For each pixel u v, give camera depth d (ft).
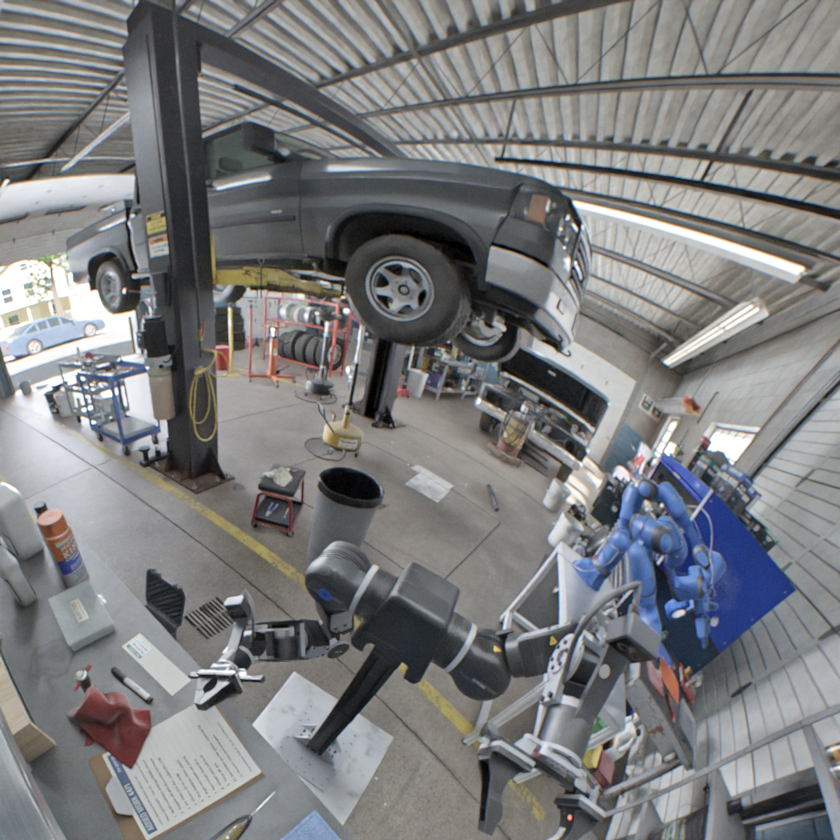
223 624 6.625
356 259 3.237
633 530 1.711
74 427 12.762
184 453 8.773
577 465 8.375
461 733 5.173
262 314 22.568
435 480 9.351
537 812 4.248
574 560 3.831
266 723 3.941
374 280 3.484
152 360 6.209
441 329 3.383
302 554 7.505
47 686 2.808
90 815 2.269
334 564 1.788
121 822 2.229
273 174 2.060
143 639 2.972
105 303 9.225
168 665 2.826
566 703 0.705
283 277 4.467
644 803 2.250
